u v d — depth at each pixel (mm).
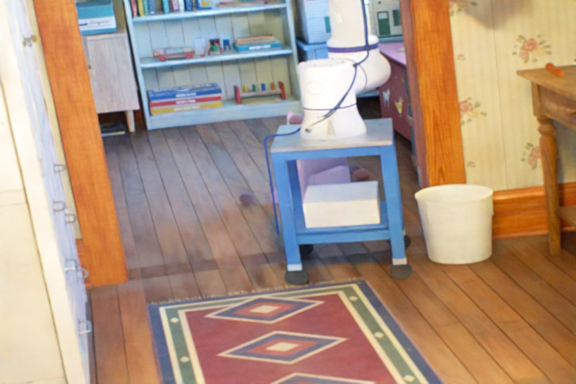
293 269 4324
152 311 4202
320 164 5329
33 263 3273
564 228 4689
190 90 7203
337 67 4192
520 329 3792
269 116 7249
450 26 4396
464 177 4580
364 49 4333
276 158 4190
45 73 4281
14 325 3320
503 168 4611
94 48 6856
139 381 3647
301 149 4174
